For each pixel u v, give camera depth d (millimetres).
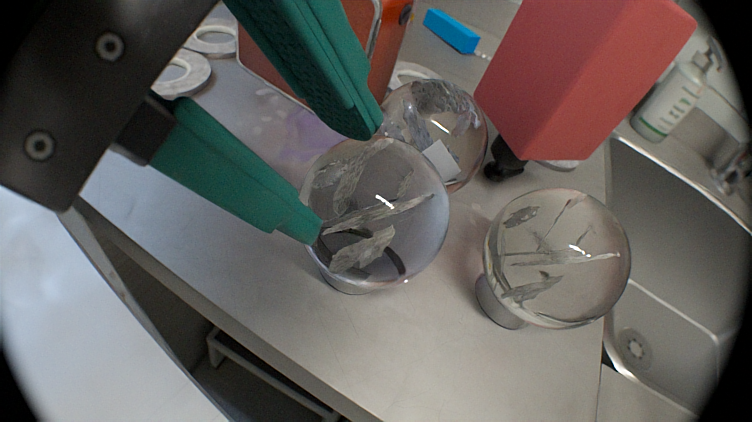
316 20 90
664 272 528
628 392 203
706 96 458
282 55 109
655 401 202
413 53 439
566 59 190
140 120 61
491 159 328
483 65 472
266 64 303
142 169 224
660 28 165
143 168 225
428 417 170
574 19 182
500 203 290
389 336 193
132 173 220
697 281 503
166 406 123
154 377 128
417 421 167
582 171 359
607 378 206
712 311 514
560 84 196
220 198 84
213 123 77
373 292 208
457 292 223
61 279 140
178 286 199
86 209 211
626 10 153
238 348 807
